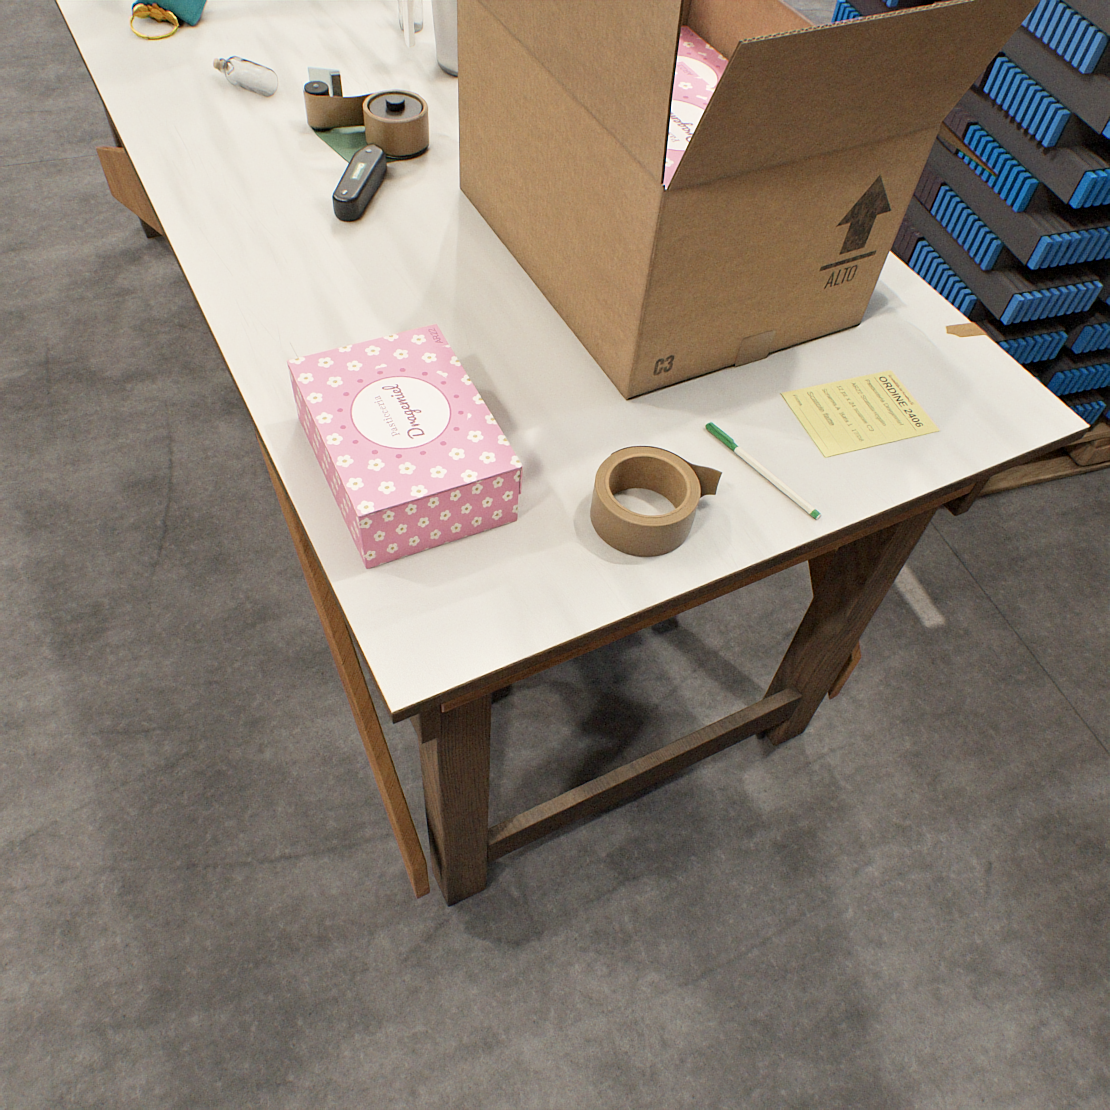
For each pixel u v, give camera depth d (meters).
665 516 0.910
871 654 1.926
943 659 1.932
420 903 1.566
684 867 1.635
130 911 1.525
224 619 1.864
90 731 1.704
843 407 1.091
